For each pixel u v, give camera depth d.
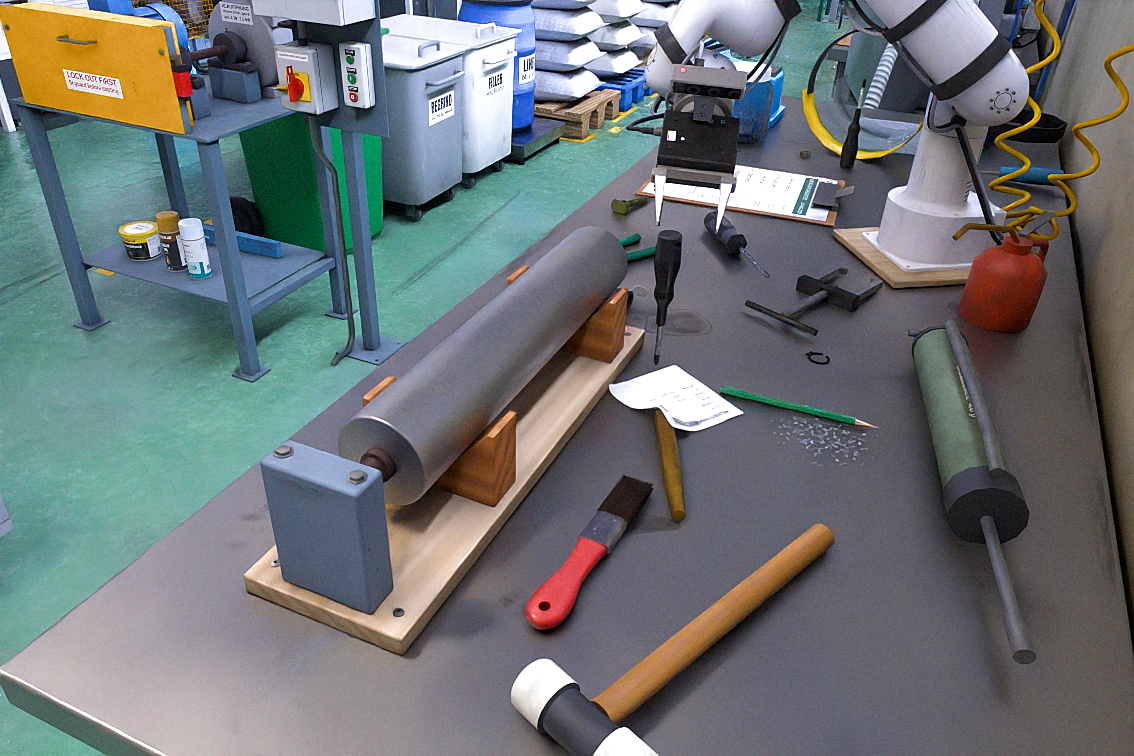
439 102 3.434
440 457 0.642
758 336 1.011
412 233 3.508
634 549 0.698
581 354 0.919
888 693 0.587
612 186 1.434
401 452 0.626
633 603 0.648
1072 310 1.101
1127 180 1.111
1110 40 1.537
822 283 1.100
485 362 0.709
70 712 0.553
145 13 2.431
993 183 1.238
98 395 2.434
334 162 3.065
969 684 0.596
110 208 3.614
